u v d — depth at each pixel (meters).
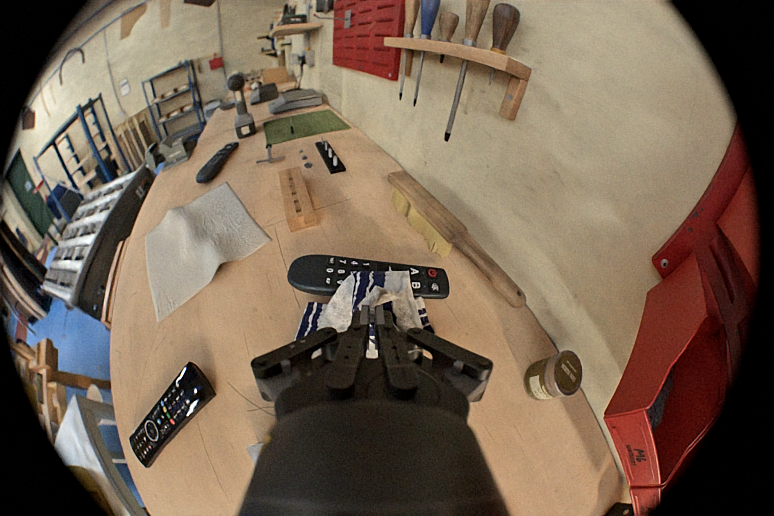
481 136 0.287
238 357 0.220
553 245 0.237
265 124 0.671
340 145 0.568
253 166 0.486
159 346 0.196
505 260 0.328
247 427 0.167
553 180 0.209
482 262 0.263
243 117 0.567
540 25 0.114
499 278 0.247
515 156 0.248
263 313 0.264
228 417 0.168
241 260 0.312
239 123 0.556
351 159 0.520
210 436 0.144
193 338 0.221
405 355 0.098
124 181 0.675
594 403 0.171
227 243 0.322
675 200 0.066
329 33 0.576
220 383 0.193
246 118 0.569
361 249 0.346
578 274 0.207
